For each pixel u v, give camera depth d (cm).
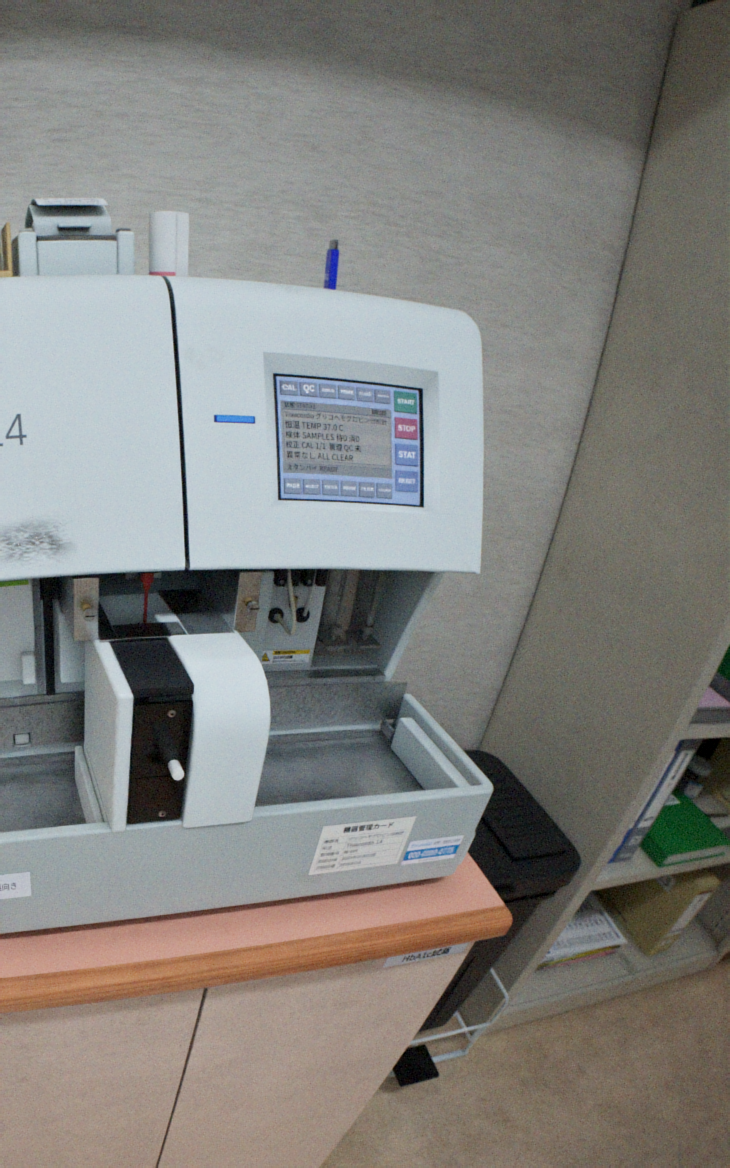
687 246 54.4
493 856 97.1
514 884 94.0
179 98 54.9
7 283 39.2
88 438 43.5
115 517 45.9
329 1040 75.4
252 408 43.2
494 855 97.3
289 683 65.1
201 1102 81.9
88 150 59.1
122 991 58.7
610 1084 123.1
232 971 58.8
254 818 54.0
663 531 73.7
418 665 113.8
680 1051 125.7
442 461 45.2
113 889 57.8
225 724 47.5
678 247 55.6
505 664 114.8
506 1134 119.2
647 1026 132.1
